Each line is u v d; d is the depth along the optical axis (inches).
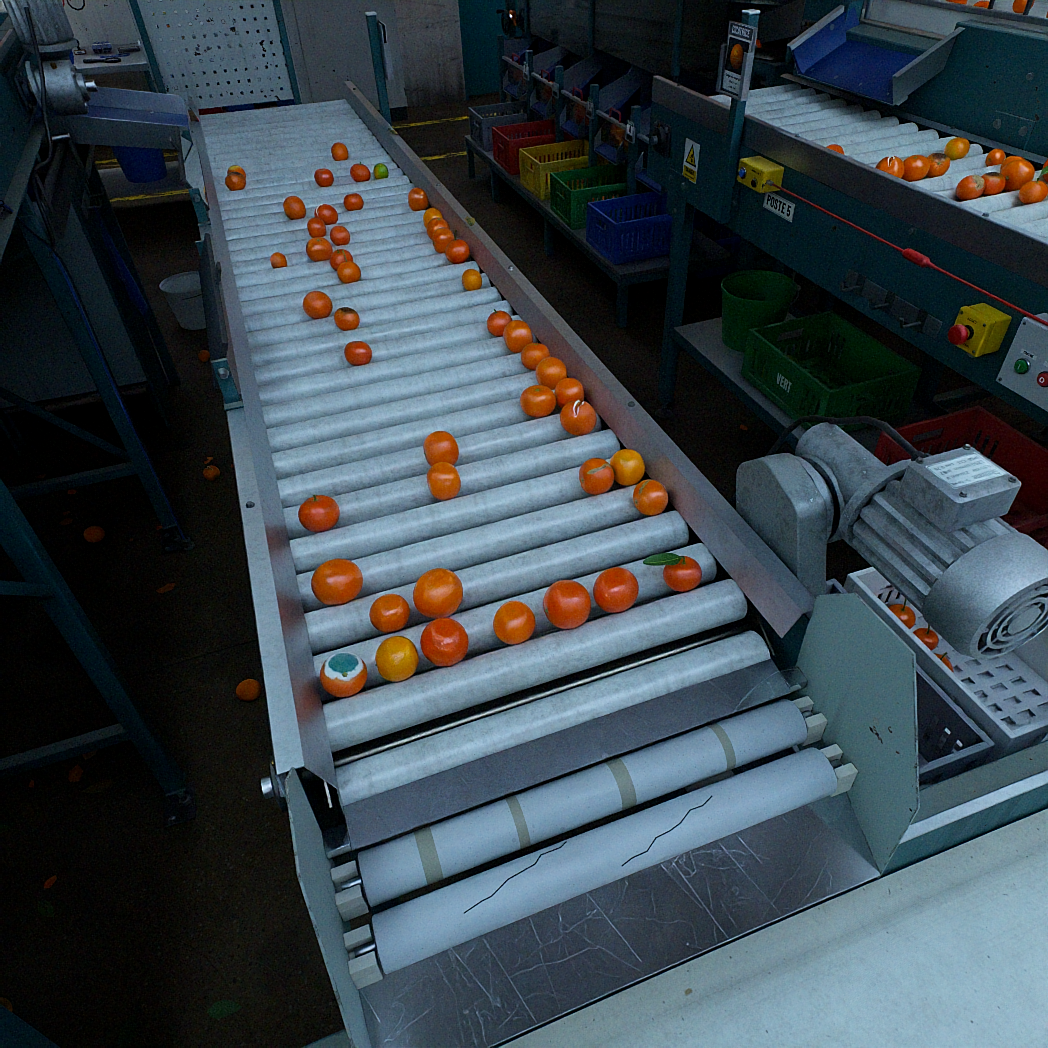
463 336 61.95
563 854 32.84
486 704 38.85
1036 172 71.40
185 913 65.91
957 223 60.68
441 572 38.54
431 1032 31.68
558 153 170.51
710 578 42.08
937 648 62.24
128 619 91.38
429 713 35.67
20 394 110.48
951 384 123.68
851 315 142.39
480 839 32.94
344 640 39.34
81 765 76.96
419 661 37.83
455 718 38.29
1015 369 56.36
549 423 51.73
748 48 76.03
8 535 49.94
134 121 94.08
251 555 39.28
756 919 35.02
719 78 80.65
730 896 35.13
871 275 70.38
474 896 31.66
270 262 73.94
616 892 34.38
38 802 74.17
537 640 37.63
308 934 64.23
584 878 32.51
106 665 59.12
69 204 94.91
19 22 83.92
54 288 77.78
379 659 35.53
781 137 77.09
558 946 33.36
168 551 99.65
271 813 72.31
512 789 34.27
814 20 97.01
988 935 39.20
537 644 37.32
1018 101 75.38
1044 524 66.78
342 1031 33.79
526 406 51.89
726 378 98.35
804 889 35.76
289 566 41.09
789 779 35.15
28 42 85.15
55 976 62.78
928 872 41.54
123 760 77.18
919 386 95.70
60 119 91.61
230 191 88.91
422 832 33.23
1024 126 75.19
